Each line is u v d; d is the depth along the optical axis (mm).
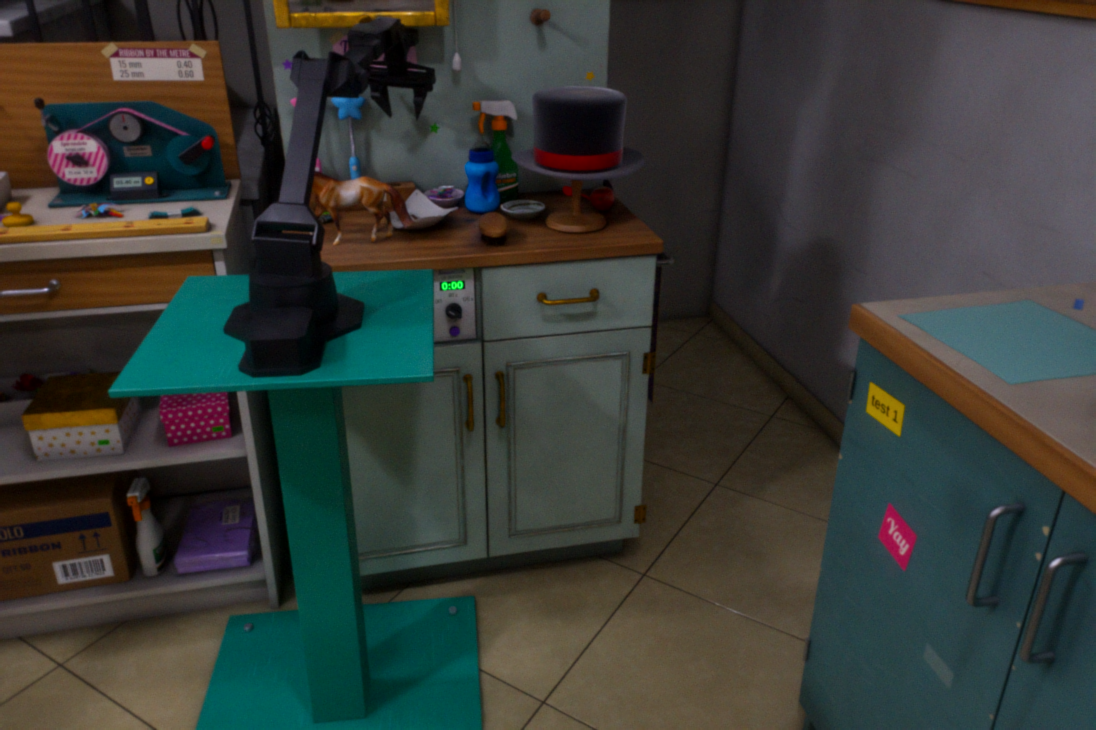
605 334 1850
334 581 1589
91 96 1831
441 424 1858
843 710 1513
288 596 2066
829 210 2591
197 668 1874
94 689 1828
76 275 1626
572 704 1782
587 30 1959
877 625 1382
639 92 3075
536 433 1918
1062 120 1746
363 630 1738
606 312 1828
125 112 1746
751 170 3054
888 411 1294
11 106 1809
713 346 3267
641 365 1902
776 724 1742
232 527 2070
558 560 2168
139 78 1834
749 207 3093
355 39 1638
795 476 2504
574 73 1993
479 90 1965
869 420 1345
